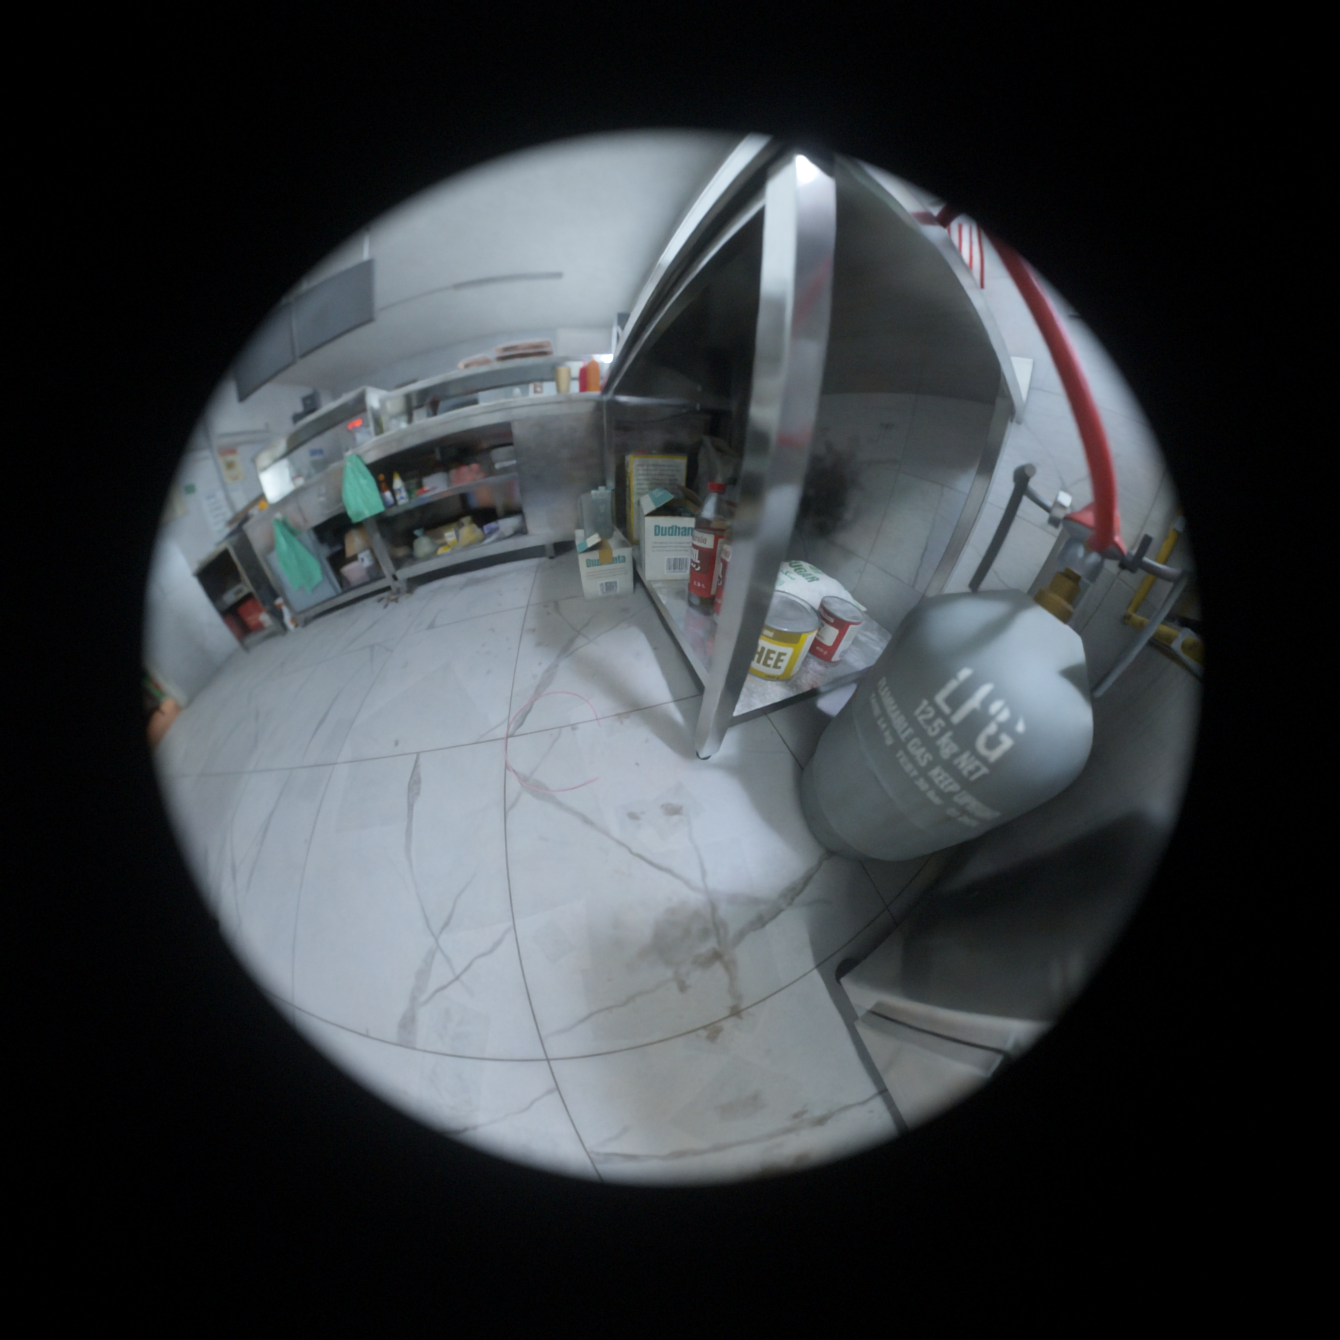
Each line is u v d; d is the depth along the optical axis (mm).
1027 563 241
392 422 642
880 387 362
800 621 413
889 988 85
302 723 364
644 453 788
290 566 538
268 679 425
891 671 240
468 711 533
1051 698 81
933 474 384
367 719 452
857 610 473
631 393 789
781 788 448
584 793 428
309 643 664
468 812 360
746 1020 151
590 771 463
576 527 1213
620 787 444
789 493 179
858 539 680
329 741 365
